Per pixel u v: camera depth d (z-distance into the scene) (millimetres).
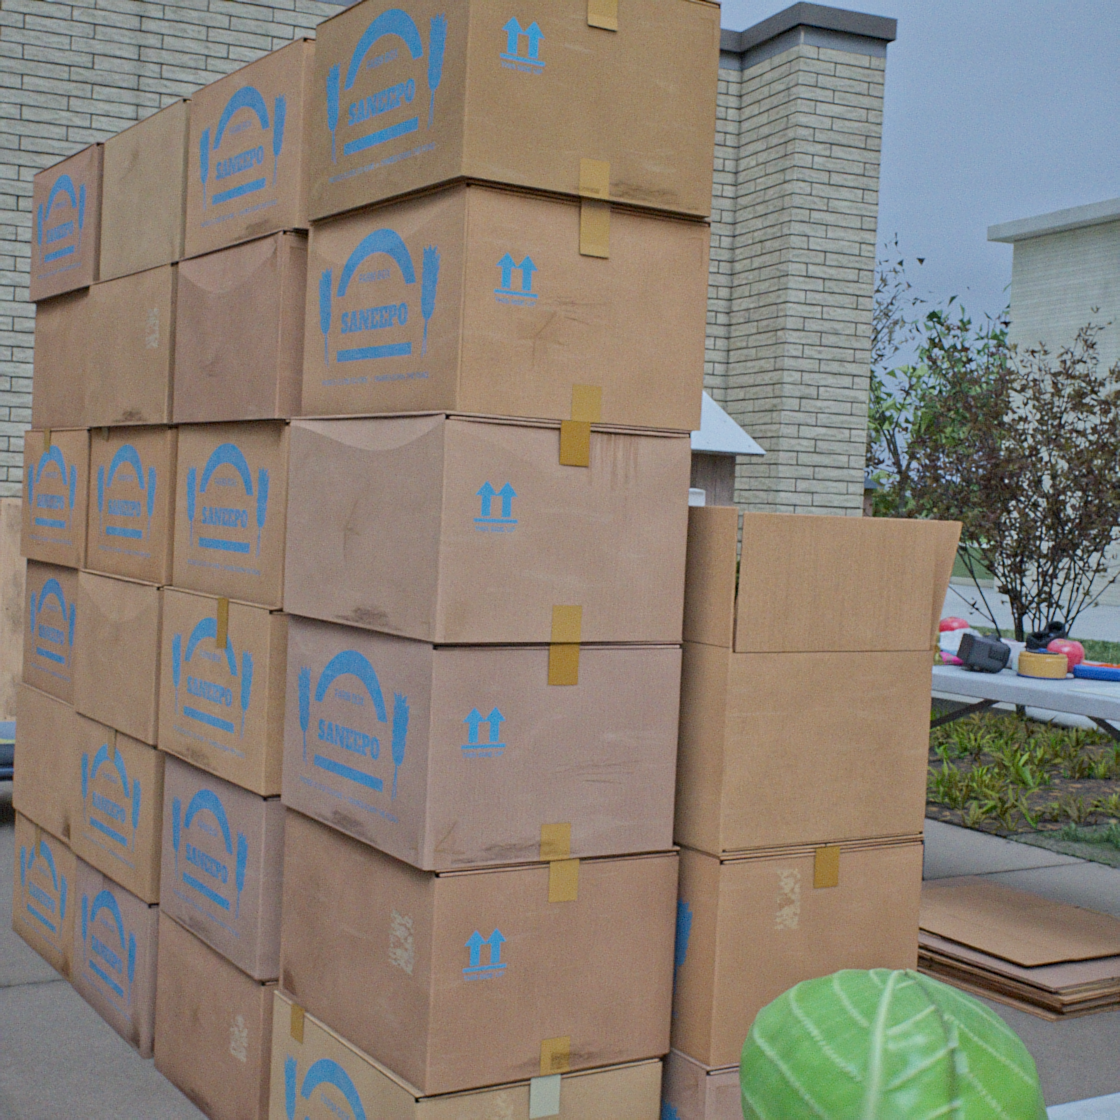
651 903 2392
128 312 3280
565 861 2306
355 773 2373
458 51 2152
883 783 2525
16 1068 3082
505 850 2251
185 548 3029
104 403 3401
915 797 2563
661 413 2346
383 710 2296
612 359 2295
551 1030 2309
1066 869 5326
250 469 2774
